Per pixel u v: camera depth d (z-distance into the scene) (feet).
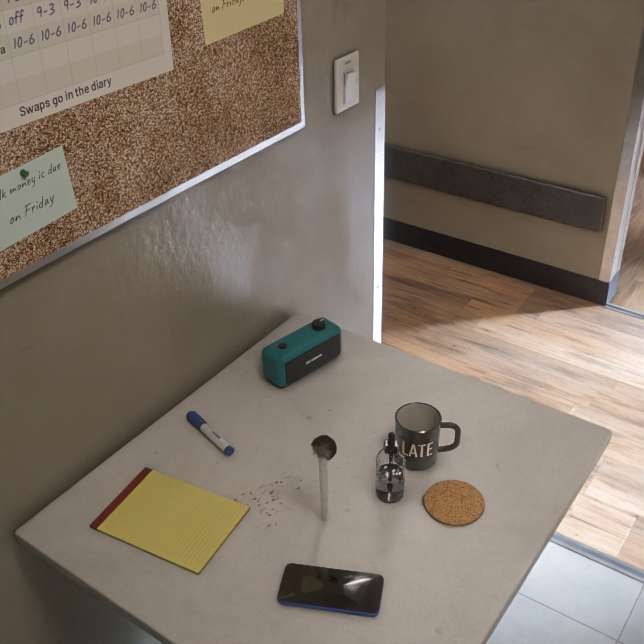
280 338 5.811
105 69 3.887
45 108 3.678
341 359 5.590
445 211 11.213
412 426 4.809
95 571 4.156
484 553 4.193
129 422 4.952
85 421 4.633
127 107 4.080
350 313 6.842
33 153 3.705
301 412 5.147
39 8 3.488
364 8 5.634
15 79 3.503
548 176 10.068
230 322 5.490
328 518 4.419
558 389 9.081
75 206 4.000
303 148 5.559
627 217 10.011
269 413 5.146
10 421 4.175
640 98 8.958
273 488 4.613
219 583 4.081
